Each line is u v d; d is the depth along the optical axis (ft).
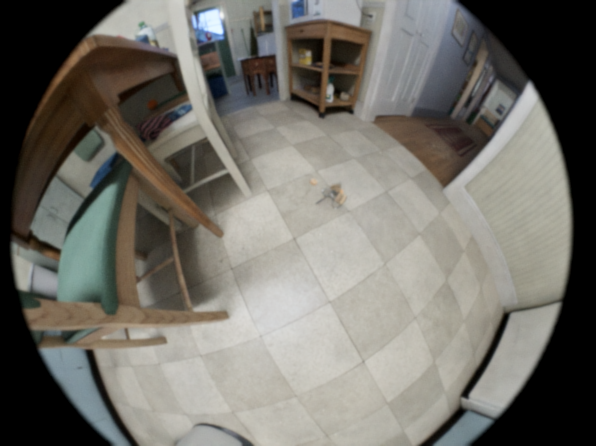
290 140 3.103
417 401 0.846
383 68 2.029
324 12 1.060
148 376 1.078
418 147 3.148
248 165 2.783
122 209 0.752
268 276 1.890
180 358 1.345
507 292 0.989
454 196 2.178
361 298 1.713
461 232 1.995
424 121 4.208
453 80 2.456
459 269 1.697
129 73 0.391
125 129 0.477
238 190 2.514
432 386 0.909
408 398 0.925
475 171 1.486
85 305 0.227
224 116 4.037
